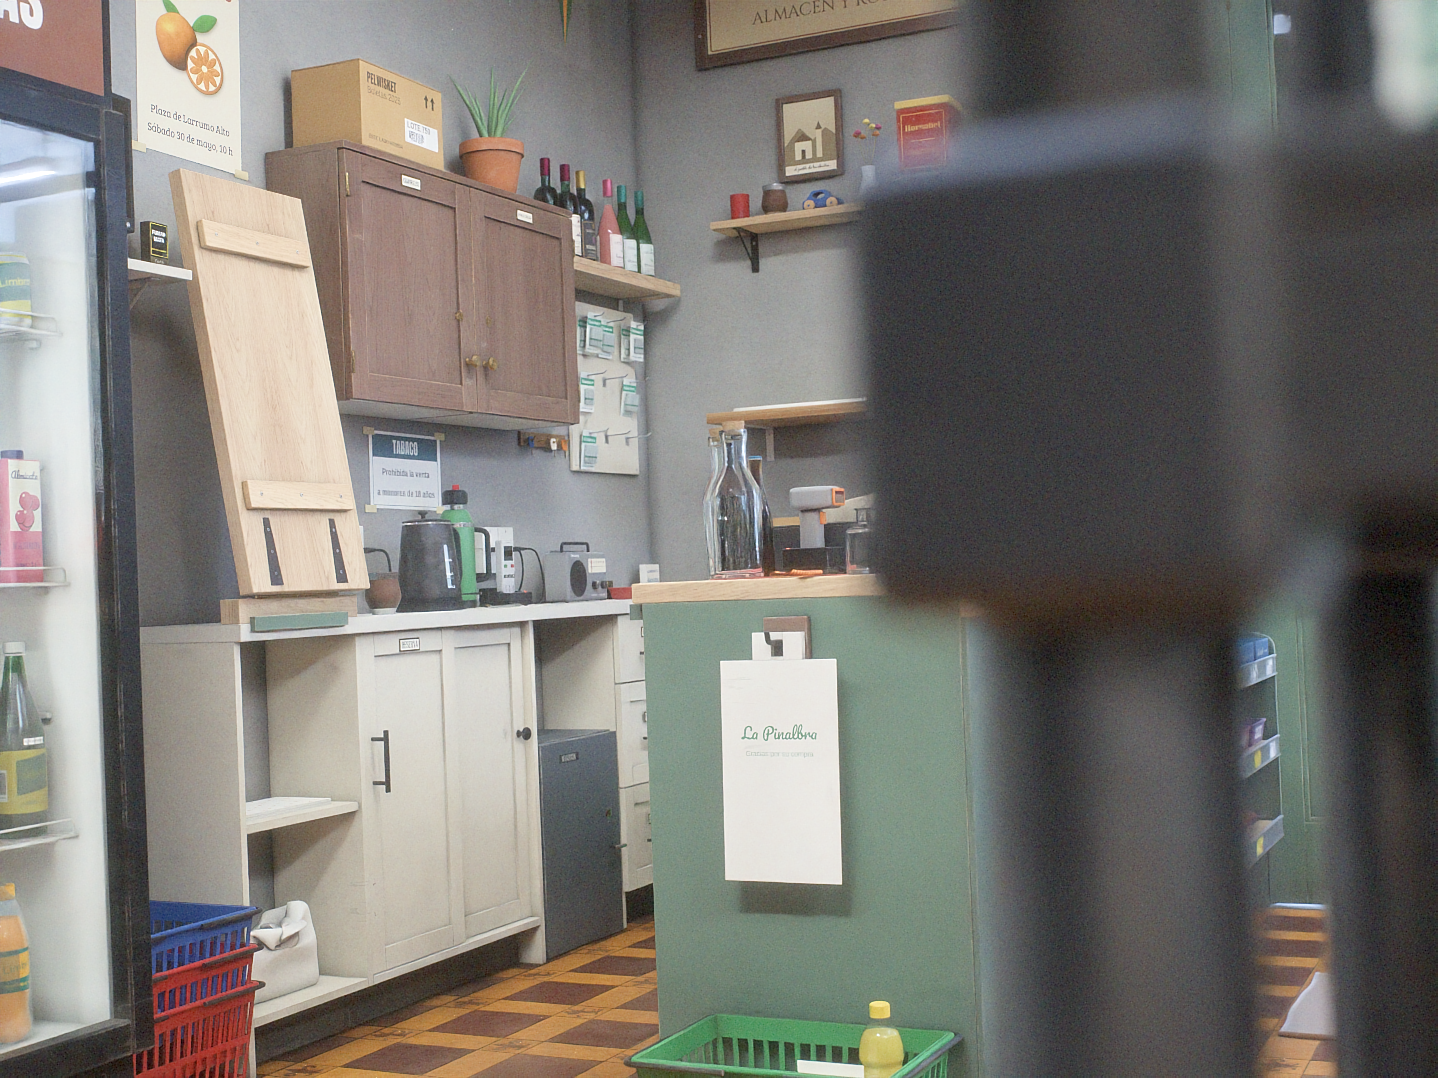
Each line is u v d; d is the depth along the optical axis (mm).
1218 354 209
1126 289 214
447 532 4358
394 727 4071
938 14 5294
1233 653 229
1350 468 207
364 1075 3578
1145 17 226
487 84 4984
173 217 3847
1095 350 216
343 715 3955
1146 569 213
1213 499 210
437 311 4344
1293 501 210
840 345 5451
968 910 2932
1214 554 209
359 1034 3905
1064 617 222
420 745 4157
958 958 2939
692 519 5666
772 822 3010
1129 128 216
